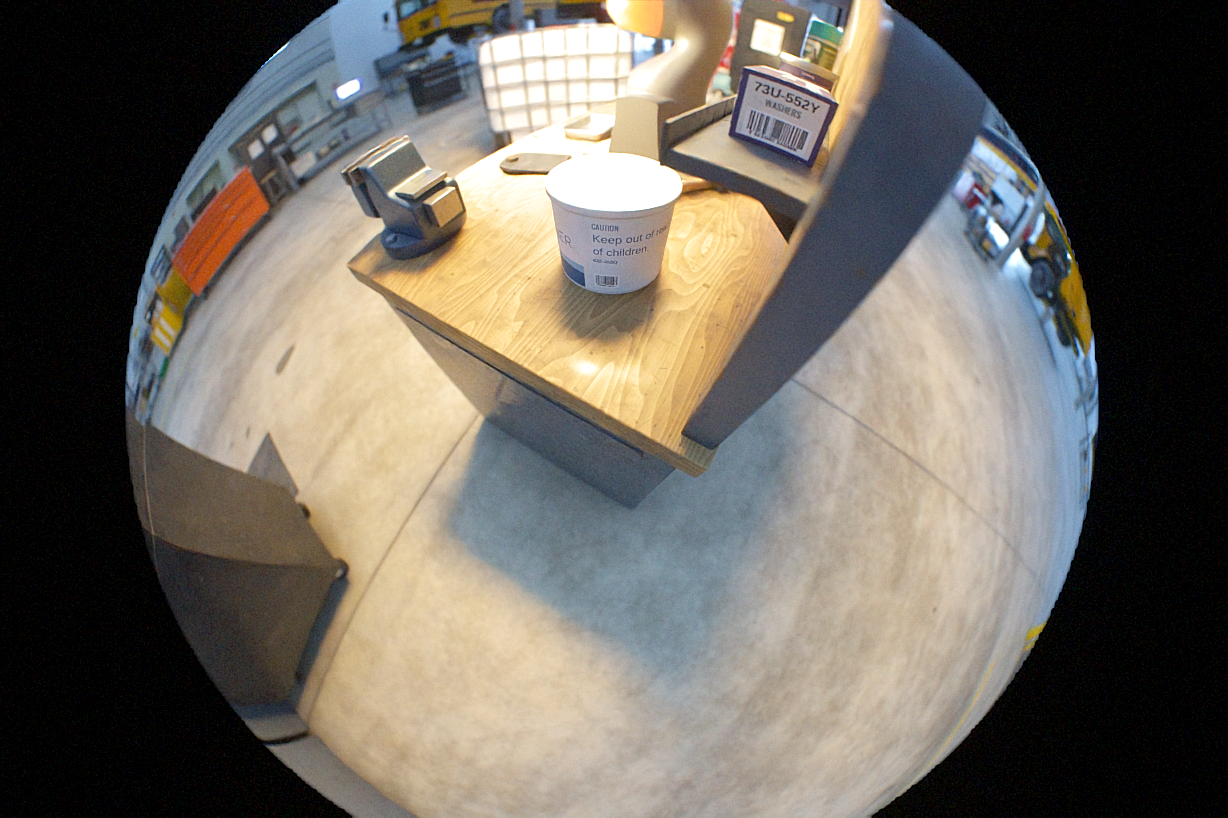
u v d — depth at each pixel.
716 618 0.952
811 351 0.146
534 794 0.586
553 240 0.450
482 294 0.403
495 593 0.976
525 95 1.636
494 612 0.946
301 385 1.291
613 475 0.702
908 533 1.038
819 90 0.131
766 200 0.151
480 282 0.413
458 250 0.445
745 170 0.148
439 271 0.425
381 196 0.353
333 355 1.371
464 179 0.555
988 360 1.547
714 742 0.721
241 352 1.402
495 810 0.503
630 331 0.379
